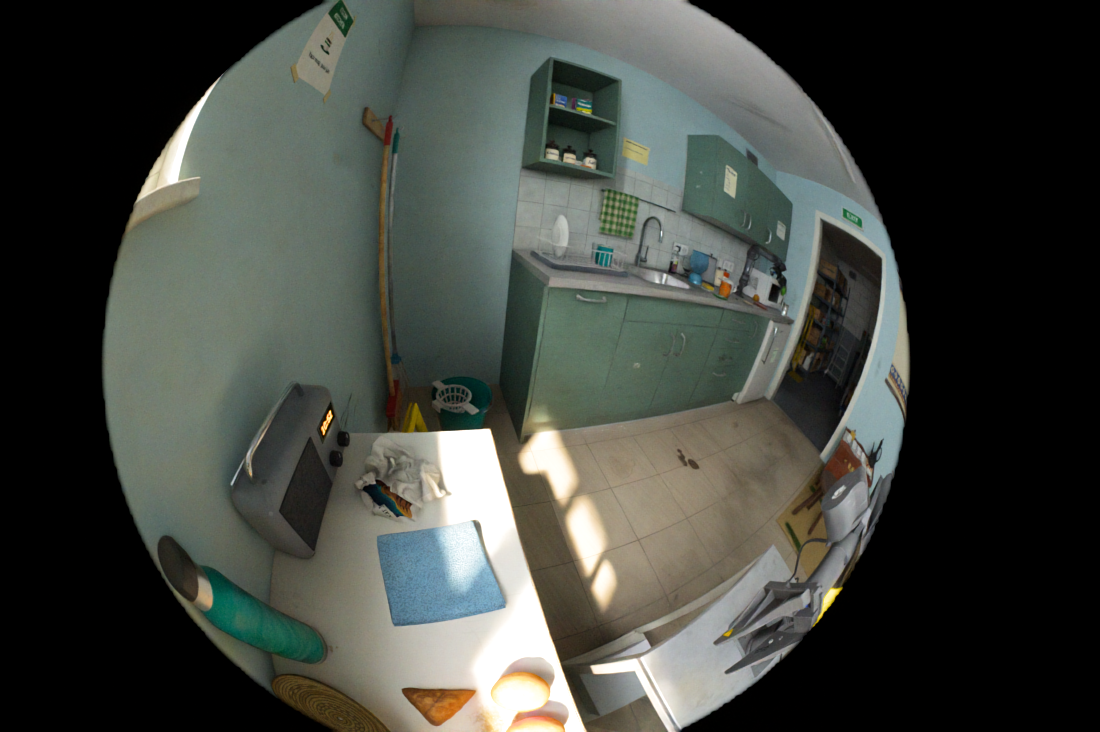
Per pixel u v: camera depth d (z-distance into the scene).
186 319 0.162
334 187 0.589
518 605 0.295
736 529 1.025
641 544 1.054
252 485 0.227
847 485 0.094
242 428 0.281
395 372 1.462
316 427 0.363
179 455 0.133
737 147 1.363
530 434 1.663
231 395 0.262
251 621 0.081
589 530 1.138
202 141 0.081
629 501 1.276
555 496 1.305
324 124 0.400
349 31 0.220
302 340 0.522
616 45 0.796
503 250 1.615
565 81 1.033
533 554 1.030
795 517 0.945
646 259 1.718
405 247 1.483
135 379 0.072
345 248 0.783
